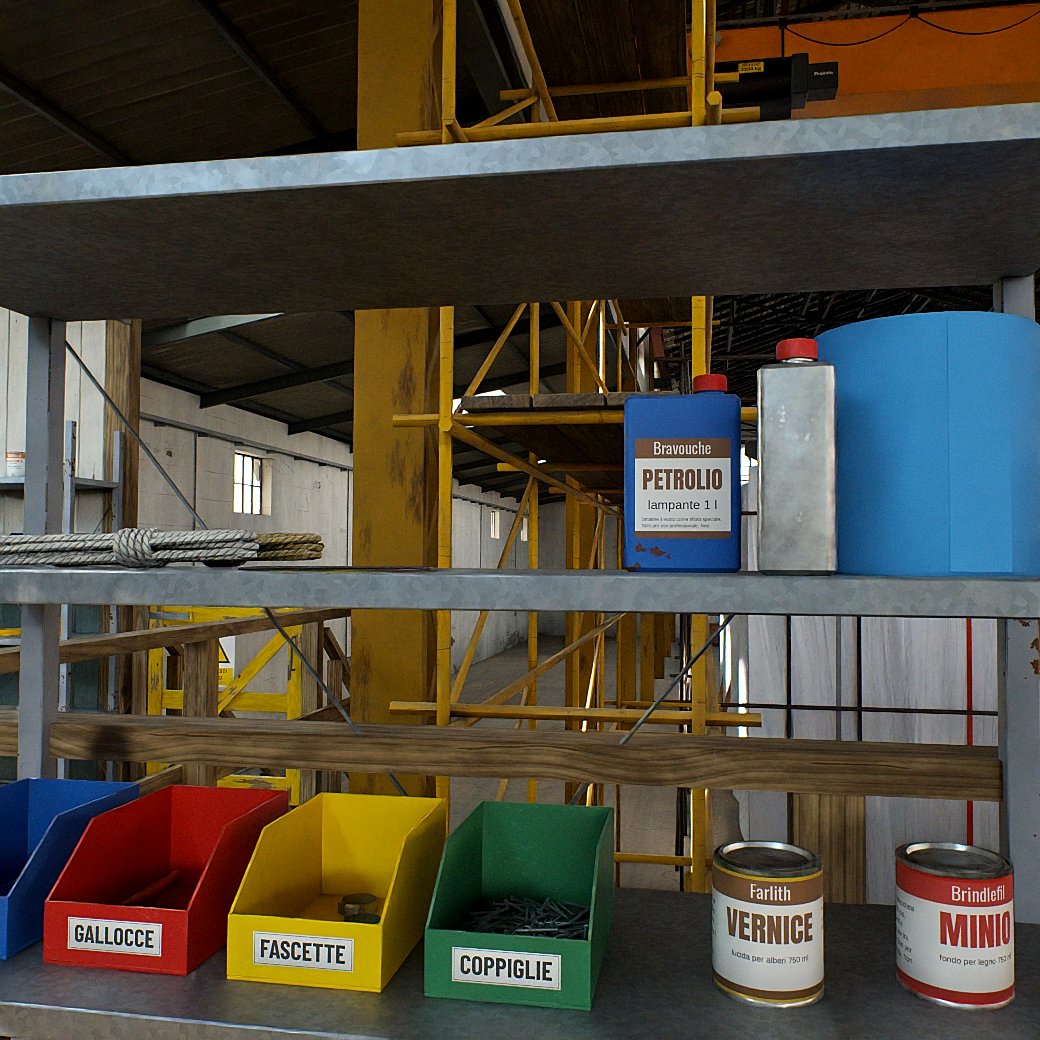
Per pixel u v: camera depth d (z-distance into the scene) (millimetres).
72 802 1206
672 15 4583
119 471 4998
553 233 968
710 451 966
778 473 813
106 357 5075
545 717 3329
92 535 1014
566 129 3393
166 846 1172
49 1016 864
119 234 979
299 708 4847
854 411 900
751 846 961
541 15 4589
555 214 915
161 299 1227
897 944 927
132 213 919
